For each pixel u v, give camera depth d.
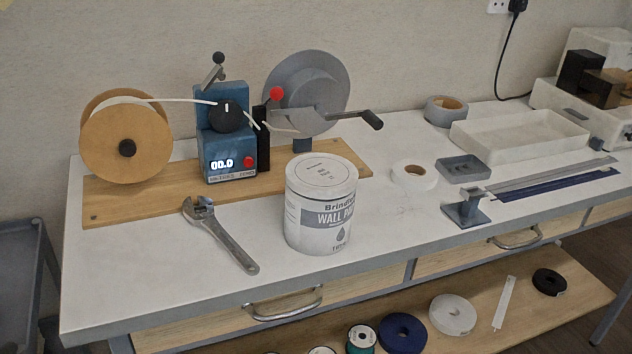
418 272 0.889
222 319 0.736
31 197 0.941
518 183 0.940
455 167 0.969
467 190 0.801
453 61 1.207
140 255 0.690
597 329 1.648
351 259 0.717
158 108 0.777
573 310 1.507
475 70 1.256
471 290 1.563
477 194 0.790
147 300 0.618
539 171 0.994
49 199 0.961
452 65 1.213
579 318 1.800
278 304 0.771
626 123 1.046
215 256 0.701
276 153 0.956
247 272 0.669
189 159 0.913
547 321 1.461
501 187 0.921
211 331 0.741
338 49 1.051
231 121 0.808
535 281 1.589
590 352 1.658
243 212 0.799
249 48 0.964
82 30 0.812
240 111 0.805
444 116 1.122
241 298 0.656
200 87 0.762
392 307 1.477
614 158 1.070
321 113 0.819
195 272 0.670
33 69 0.811
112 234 0.725
